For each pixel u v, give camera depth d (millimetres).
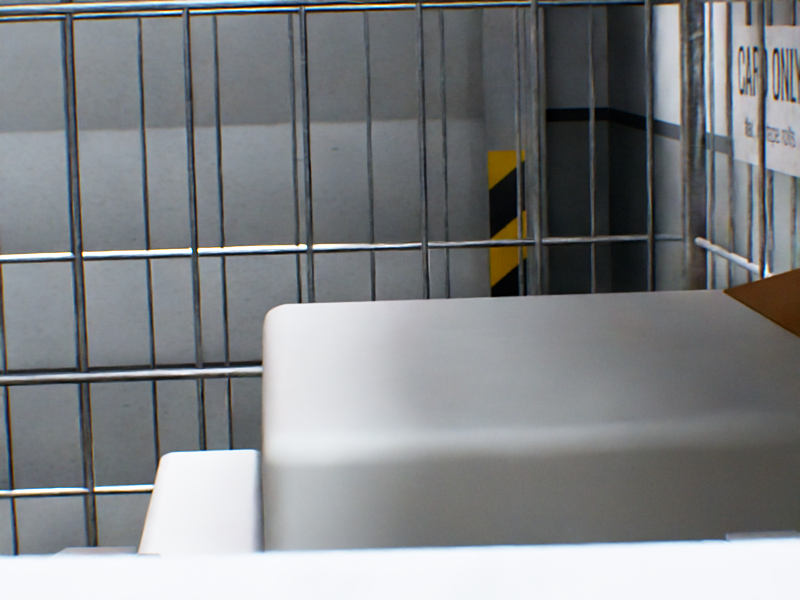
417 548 737
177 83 2489
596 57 2668
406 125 2519
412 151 2524
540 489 737
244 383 2504
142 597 54
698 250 1986
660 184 2333
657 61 2323
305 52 1272
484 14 2396
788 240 1757
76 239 1279
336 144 2515
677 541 744
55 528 2513
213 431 2510
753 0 1709
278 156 2512
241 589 54
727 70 1821
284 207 2522
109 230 2510
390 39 2501
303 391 817
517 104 1984
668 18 2248
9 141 2484
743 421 745
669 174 2278
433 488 734
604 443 738
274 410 789
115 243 2513
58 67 2475
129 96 2487
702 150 1973
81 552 141
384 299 2549
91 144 2492
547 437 737
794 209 1613
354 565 57
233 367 1299
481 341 933
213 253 1982
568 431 739
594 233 2009
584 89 2673
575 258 2705
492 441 735
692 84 1963
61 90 2480
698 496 742
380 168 2524
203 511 949
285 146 2511
